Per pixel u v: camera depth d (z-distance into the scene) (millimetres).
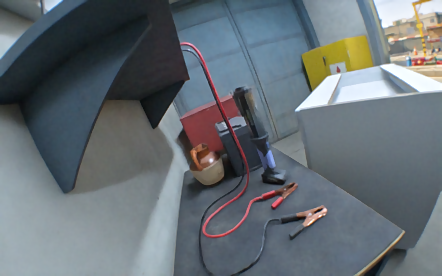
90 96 156
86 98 156
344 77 977
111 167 332
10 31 106
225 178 706
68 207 175
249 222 421
